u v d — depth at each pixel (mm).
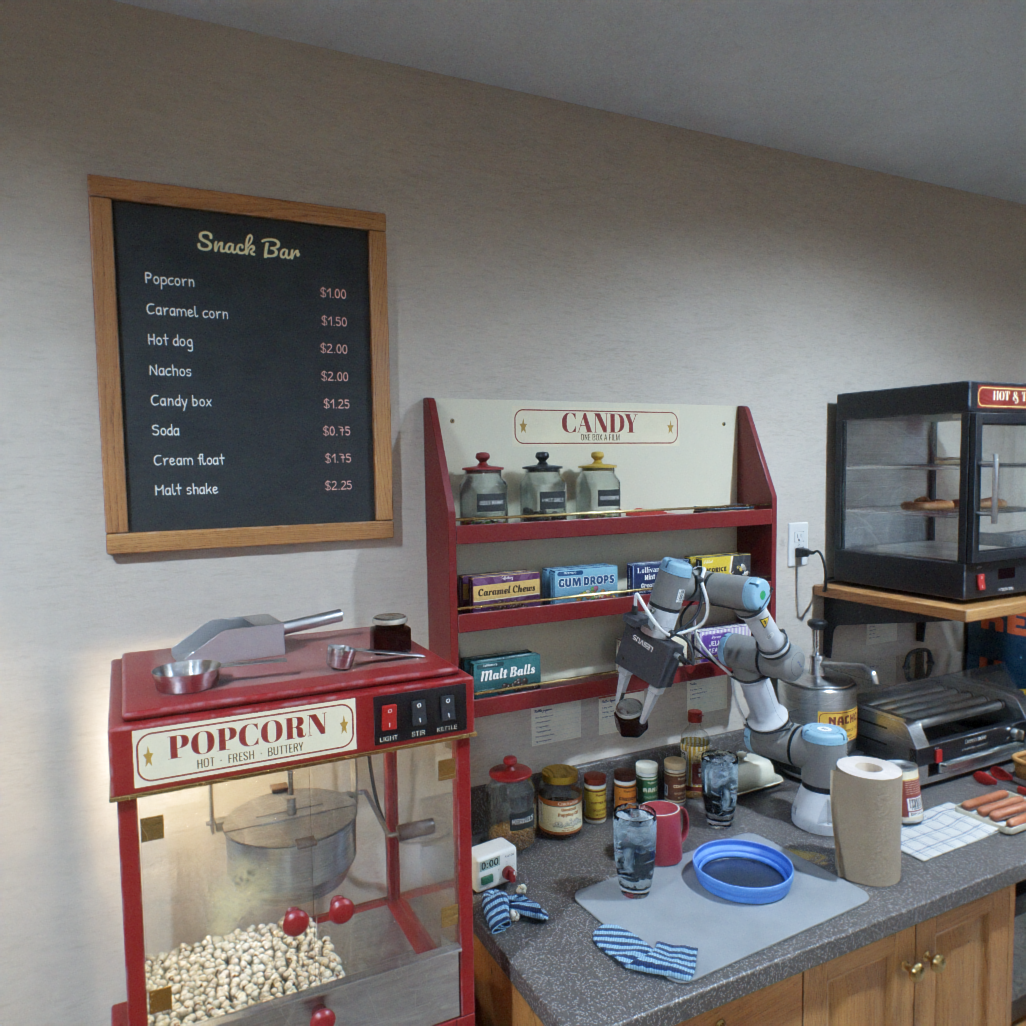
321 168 1447
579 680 1714
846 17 1362
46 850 1311
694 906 1369
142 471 1331
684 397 1852
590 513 1605
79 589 1310
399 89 1503
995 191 2272
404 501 1556
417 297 1544
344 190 1468
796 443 2022
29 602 1279
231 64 1368
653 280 1793
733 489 1923
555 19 1355
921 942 1423
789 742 1692
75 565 1305
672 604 1515
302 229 1426
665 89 1617
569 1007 1125
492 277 1613
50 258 1264
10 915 1293
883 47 1464
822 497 2076
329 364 1462
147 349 1323
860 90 1634
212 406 1375
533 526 1546
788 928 1301
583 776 1762
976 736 1909
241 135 1382
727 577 1518
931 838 1601
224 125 1368
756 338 1941
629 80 1577
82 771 1328
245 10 1315
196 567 1390
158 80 1318
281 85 1407
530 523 1542
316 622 1287
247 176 1390
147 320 1321
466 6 1313
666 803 1566
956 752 1878
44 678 1295
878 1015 1387
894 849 1430
